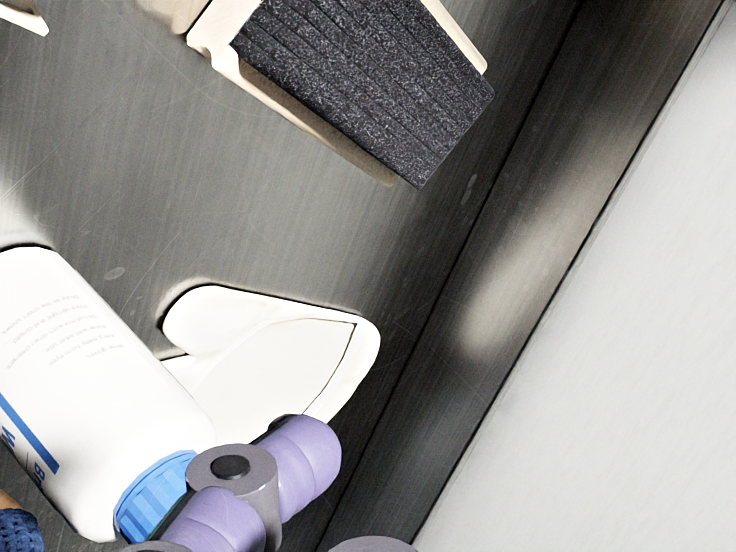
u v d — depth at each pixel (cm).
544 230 51.1
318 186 40.6
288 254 42.3
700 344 49.2
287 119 33.2
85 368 27.6
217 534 12.2
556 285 51.5
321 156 39.3
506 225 52.6
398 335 56.7
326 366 52.1
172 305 38.6
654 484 53.1
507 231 52.6
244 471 13.1
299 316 45.5
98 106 29.2
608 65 46.3
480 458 61.0
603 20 45.9
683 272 48.7
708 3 42.5
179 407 27.6
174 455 27.4
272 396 49.8
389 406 62.2
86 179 30.8
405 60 33.3
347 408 58.3
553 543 58.9
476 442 59.3
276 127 36.0
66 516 27.1
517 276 53.0
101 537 27.8
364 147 35.4
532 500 59.1
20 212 29.7
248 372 46.3
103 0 26.9
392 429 62.5
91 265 33.6
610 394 53.4
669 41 44.1
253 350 45.3
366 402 59.9
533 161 50.4
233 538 12.3
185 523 12.2
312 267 44.5
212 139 33.9
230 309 40.8
